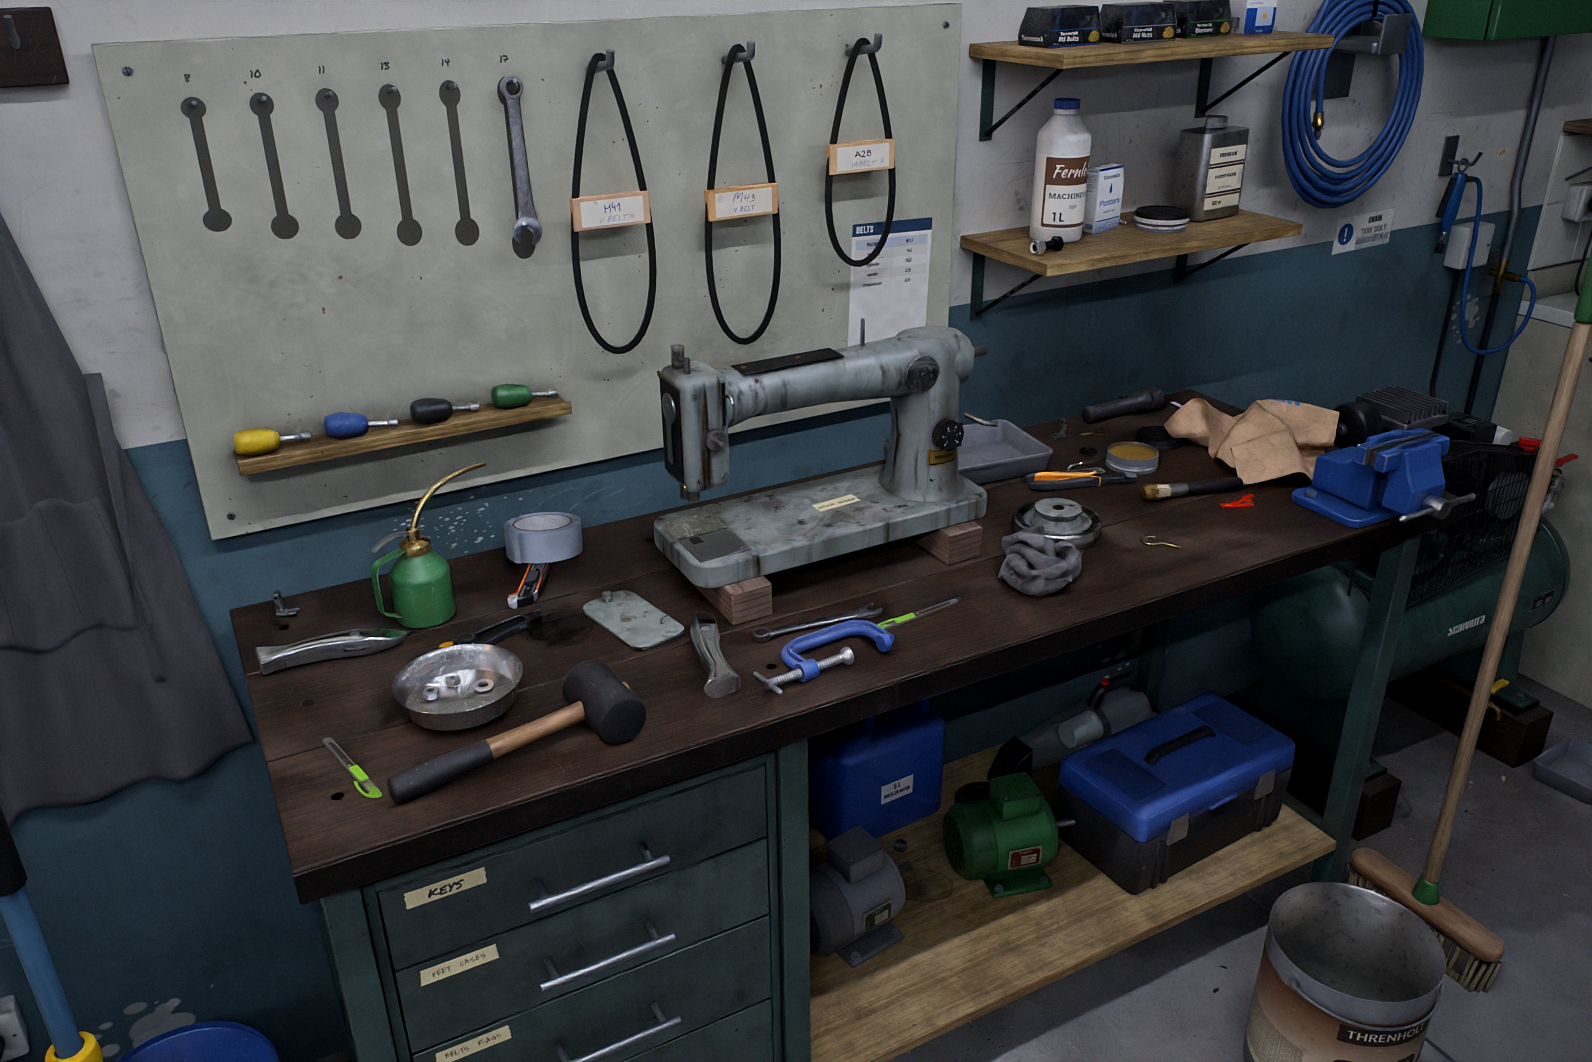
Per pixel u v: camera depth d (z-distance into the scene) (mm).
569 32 1607
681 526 1693
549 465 1829
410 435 1642
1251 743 2219
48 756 1642
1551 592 2607
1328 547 1813
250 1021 1976
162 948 1853
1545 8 2299
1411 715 2916
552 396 1746
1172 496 1947
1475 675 2782
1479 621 2511
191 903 1848
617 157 1700
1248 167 2301
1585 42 2628
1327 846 2239
